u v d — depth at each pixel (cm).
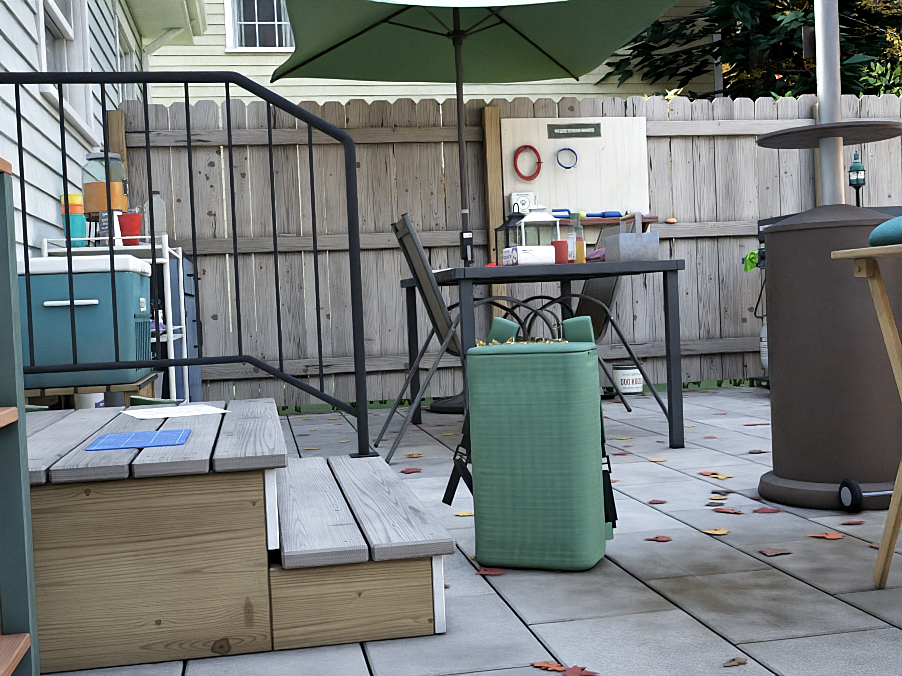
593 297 531.8
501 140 651.6
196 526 187.3
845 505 285.0
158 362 295.6
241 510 188.7
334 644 192.2
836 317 291.5
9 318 165.4
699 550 251.2
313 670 179.5
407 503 229.7
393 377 648.6
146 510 185.7
